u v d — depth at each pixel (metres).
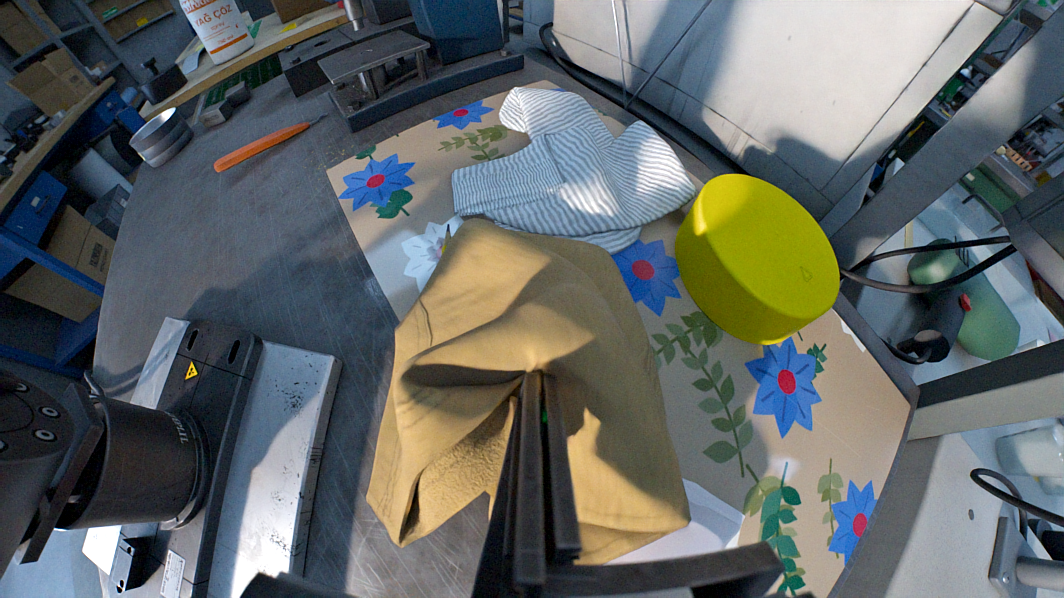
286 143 0.281
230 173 0.263
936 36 0.089
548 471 0.072
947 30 0.082
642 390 0.119
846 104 0.164
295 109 0.321
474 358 0.113
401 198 0.228
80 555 0.497
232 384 0.135
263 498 0.117
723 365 0.168
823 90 0.174
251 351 0.147
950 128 0.098
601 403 0.120
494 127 0.271
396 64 0.317
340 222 0.220
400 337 0.171
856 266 0.296
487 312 0.164
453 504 0.108
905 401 0.147
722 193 0.179
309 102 0.326
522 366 0.121
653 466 0.112
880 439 0.137
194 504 0.097
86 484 0.058
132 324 0.172
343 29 0.370
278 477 0.123
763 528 0.122
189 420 0.117
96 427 0.061
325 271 0.199
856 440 0.139
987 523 0.093
